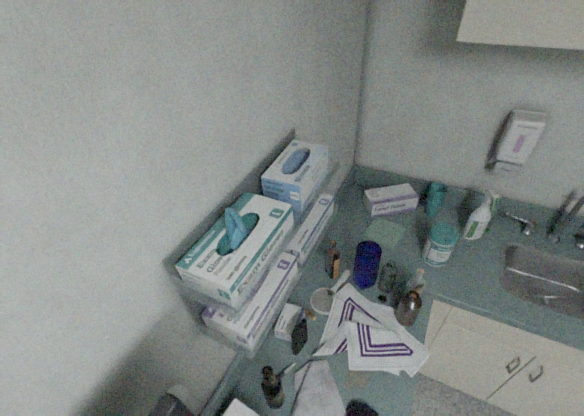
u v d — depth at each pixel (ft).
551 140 3.954
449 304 3.959
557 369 3.939
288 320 3.559
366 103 4.729
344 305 3.841
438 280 4.089
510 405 4.939
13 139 1.048
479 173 4.639
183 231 1.944
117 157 1.407
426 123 4.519
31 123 1.081
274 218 2.156
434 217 4.939
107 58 1.250
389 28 3.965
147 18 1.355
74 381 1.526
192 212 1.972
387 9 3.845
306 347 3.538
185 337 2.281
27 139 1.083
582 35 2.493
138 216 1.602
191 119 1.748
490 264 4.229
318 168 2.656
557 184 4.254
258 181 2.621
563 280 4.424
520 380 4.418
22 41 1.000
